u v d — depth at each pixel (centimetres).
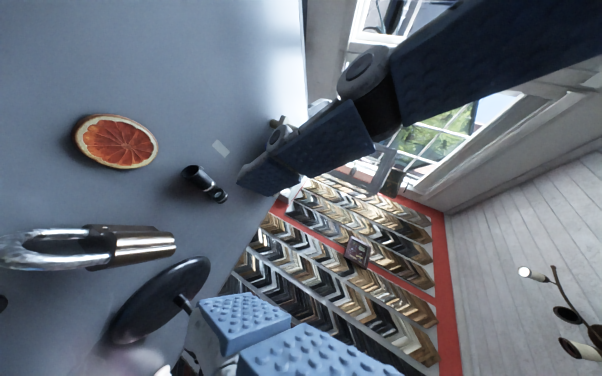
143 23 13.4
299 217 183.2
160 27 14.3
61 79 11.1
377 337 120.3
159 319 27.7
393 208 200.2
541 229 110.5
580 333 79.0
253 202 45.6
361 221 187.1
